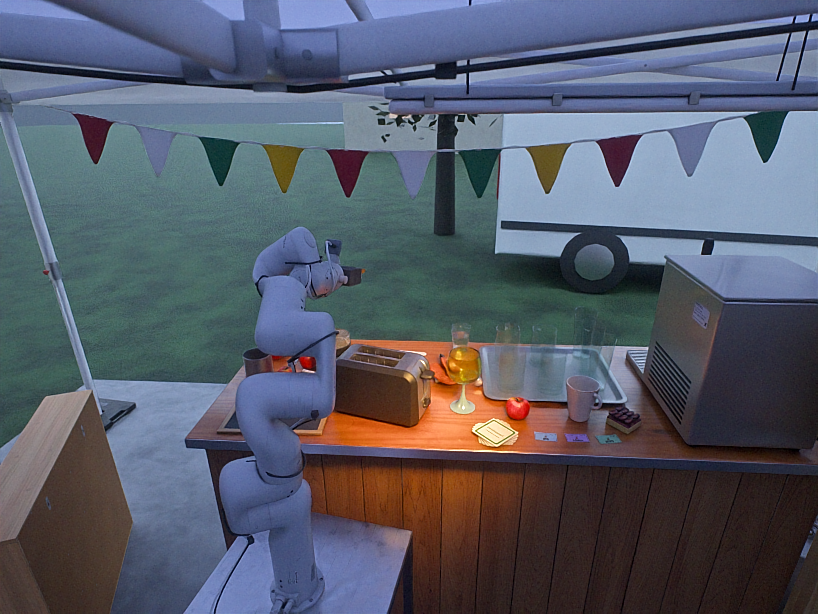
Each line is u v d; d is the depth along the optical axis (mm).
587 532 1464
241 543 1278
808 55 2090
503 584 1575
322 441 1355
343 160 2407
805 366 1186
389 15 2003
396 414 1393
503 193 4925
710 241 1497
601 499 1411
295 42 448
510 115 4633
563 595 1574
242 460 954
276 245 1074
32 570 1393
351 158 2400
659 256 4734
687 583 1513
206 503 2419
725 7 418
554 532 1473
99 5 253
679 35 2087
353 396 1426
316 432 1378
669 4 421
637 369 1670
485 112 1292
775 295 1134
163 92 2330
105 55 488
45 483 1535
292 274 1069
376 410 1413
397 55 452
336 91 2244
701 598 1534
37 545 1438
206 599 1134
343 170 2426
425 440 1355
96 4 251
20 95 2336
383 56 453
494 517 1468
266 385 865
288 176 2458
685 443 1333
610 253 4823
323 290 1102
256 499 929
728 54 2052
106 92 2355
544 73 2134
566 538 1479
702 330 1230
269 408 861
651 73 2148
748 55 2048
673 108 1251
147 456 2749
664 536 1447
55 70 523
